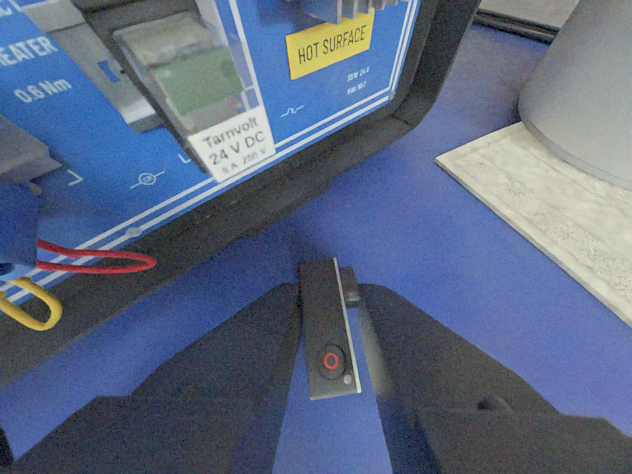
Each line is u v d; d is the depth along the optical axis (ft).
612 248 0.452
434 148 0.664
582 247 0.457
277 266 0.483
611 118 0.473
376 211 0.549
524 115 0.684
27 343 0.346
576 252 0.451
